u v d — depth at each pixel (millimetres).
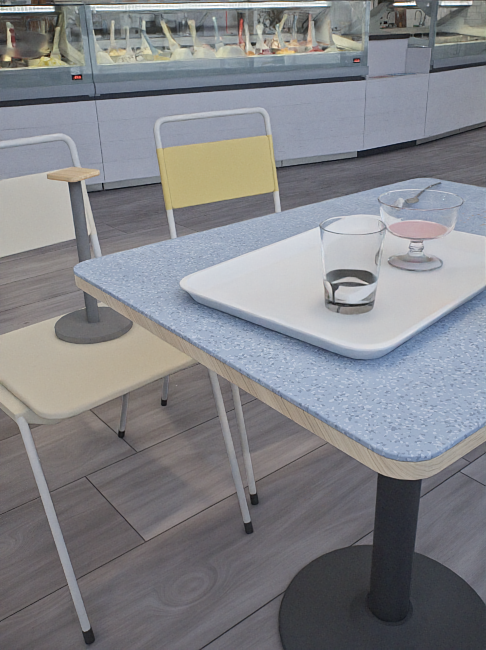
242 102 4688
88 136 4298
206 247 961
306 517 1503
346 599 1252
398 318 708
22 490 1619
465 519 1483
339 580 1301
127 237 3540
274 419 1878
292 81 4821
